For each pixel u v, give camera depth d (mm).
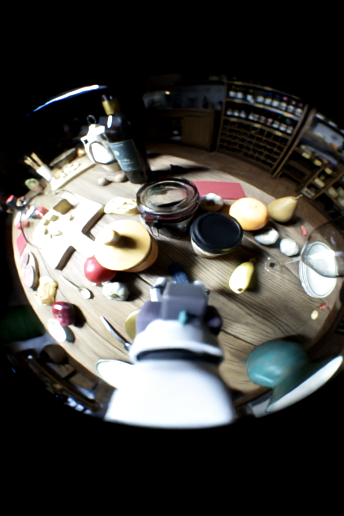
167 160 347
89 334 194
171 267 221
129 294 223
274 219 242
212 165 1379
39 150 964
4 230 780
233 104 523
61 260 237
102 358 171
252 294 211
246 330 187
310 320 169
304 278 184
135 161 223
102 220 279
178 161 342
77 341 184
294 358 79
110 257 153
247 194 283
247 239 248
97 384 523
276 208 218
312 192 1084
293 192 1210
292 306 191
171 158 351
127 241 155
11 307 532
